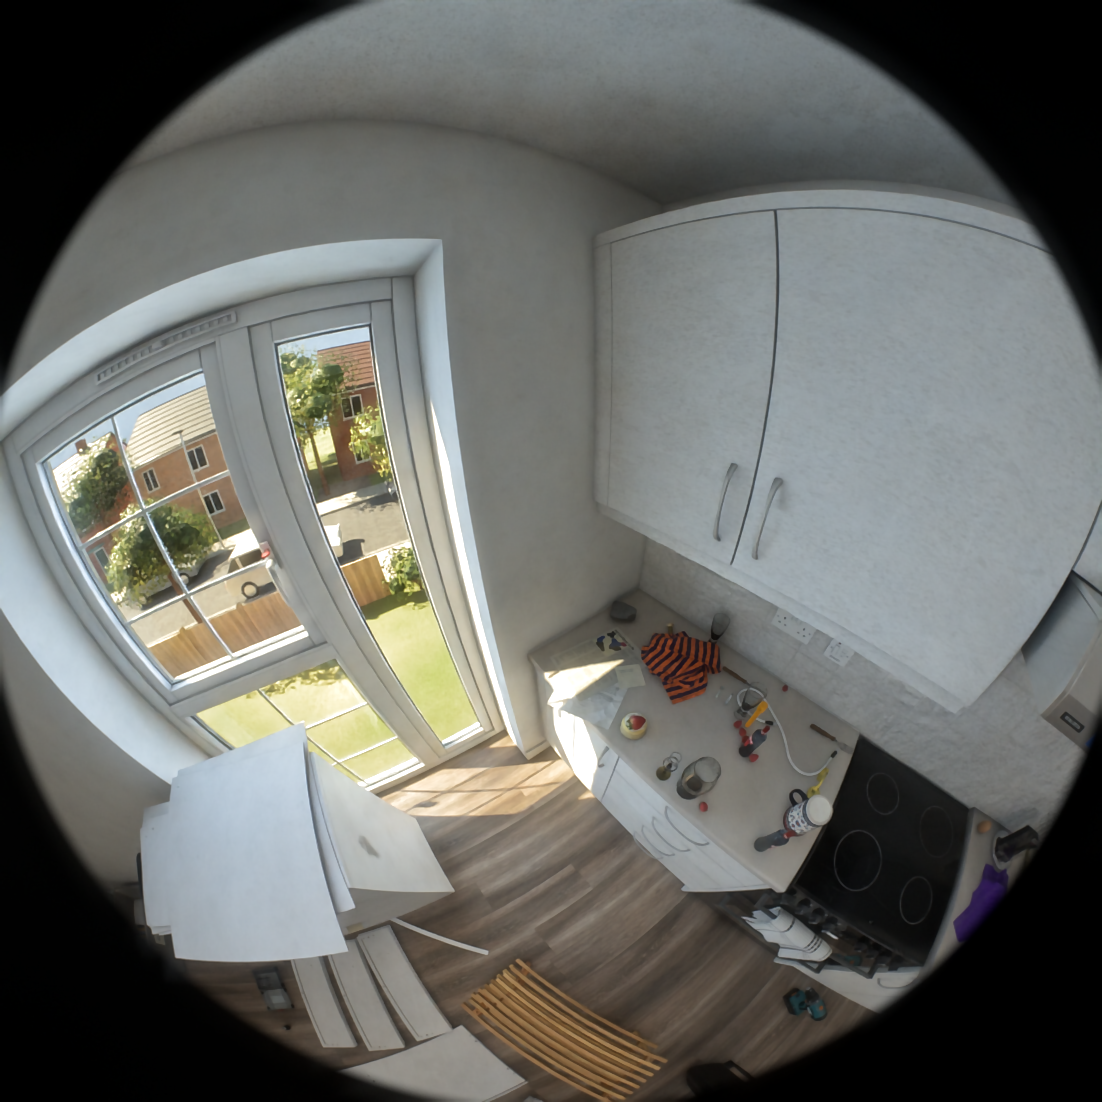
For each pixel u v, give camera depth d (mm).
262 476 552
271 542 628
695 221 375
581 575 1072
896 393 260
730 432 530
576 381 739
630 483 799
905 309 193
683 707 845
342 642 849
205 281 209
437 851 997
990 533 176
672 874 877
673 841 708
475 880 891
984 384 134
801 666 794
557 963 548
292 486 620
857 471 355
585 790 1314
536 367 659
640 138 316
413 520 876
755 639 933
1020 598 130
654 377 621
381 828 674
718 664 931
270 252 247
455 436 637
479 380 596
